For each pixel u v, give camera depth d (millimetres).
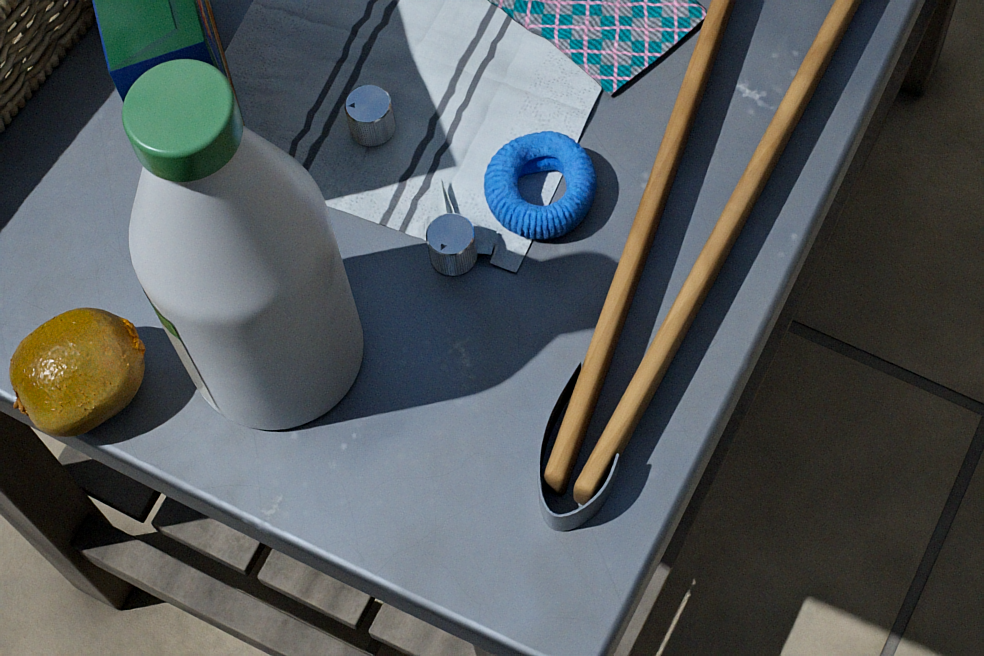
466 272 733
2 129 764
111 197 753
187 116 536
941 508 1535
